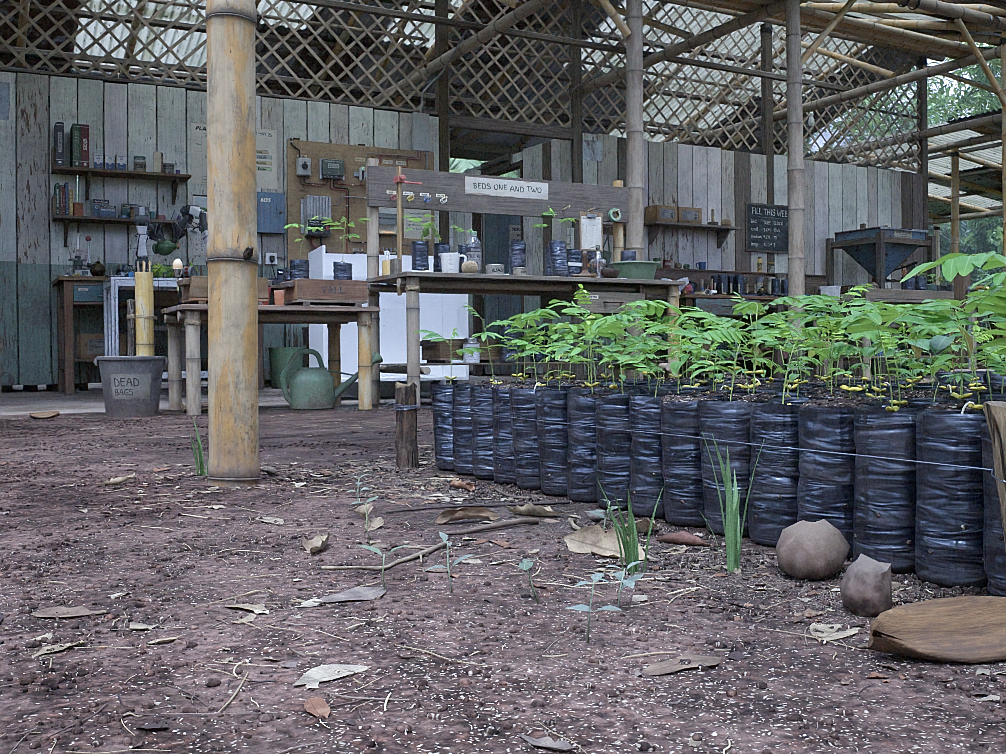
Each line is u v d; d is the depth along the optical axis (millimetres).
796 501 1280
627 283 5167
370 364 4560
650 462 1523
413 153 8136
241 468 1937
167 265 7291
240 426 1937
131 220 6952
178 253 7326
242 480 1938
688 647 855
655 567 1172
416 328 4613
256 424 1970
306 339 7619
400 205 4706
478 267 4946
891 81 8706
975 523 1042
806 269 10238
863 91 8992
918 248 11031
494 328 10782
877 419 1130
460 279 4809
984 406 942
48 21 8663
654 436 1520
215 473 1935
